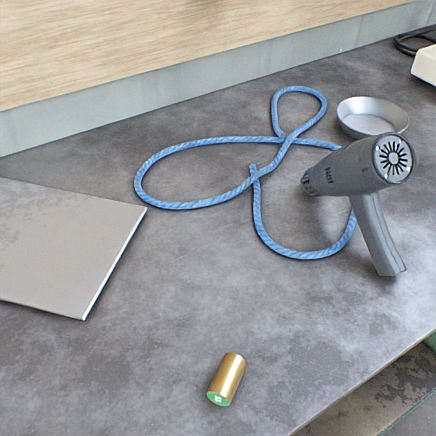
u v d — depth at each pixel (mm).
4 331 623
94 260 698
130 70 907
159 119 994
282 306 666
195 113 1015
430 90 1122
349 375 595
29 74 803
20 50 771
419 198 841
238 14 970
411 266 727
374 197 690
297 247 747
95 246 717
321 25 1158
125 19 840
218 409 559
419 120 1026
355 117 1020
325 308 666
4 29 738
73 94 898
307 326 644
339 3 1112
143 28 870
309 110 1039
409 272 718
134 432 536
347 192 699
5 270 679
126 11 832
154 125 977
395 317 659
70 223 750
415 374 1386
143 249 734
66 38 801
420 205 828
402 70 1190
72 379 579
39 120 891
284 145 913
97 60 857
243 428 544
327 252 728
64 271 681
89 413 550
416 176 886
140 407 557
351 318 656
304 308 665
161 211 795
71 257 700
